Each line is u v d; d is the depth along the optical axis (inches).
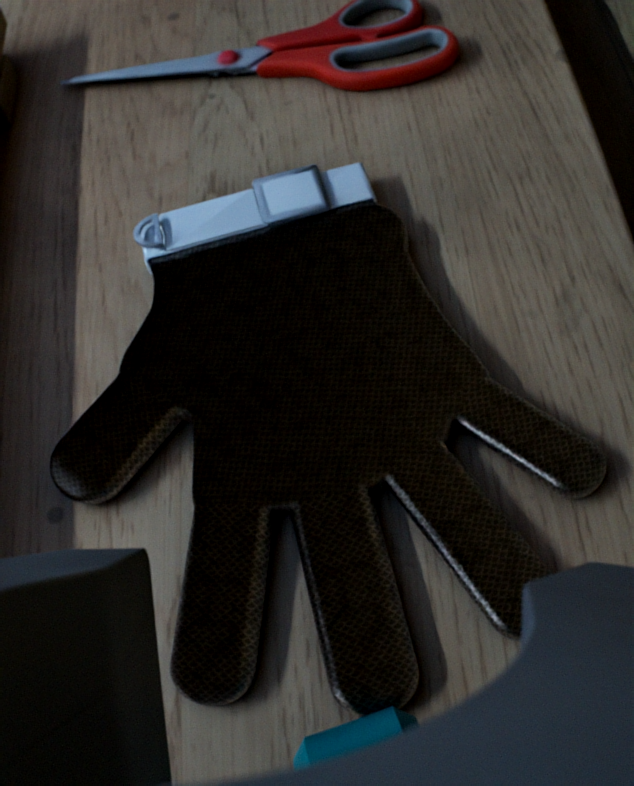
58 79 19.12
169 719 11.84
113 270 15.99
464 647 11.81
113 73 18.47
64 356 15.17
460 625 11.97
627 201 21.73
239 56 18.09
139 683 4.47
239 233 15.35
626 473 12.72
